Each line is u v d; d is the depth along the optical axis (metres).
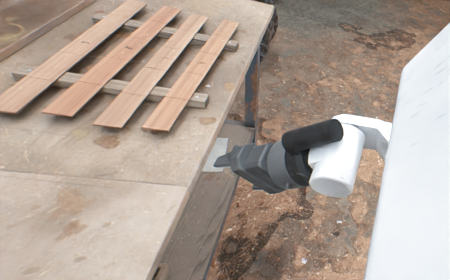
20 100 0.601
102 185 0.556
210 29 0.997
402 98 0.144
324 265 1.362
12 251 0.453
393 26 3.452
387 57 2.896
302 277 1.300
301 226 1.460
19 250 0.456
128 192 0.560
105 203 0.536
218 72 0.861
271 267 1.293
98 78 0.694
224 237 1.320
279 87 2.135
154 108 0.710
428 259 0.073
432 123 0.111
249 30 1.059
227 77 0.856
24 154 0.555
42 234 0.478
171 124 0.662
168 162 0.624
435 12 4.204
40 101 0.639
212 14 1.063
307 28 2.847
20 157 0.549
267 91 2.070
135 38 0.825
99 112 0.660
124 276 0.470
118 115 0.640
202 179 1.225
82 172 0.562
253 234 1.365
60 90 0.672
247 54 0.959
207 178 1.234
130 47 0.795
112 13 0.871
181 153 0.647
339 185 0.470
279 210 1.481
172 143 0.658
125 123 0.634
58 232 0.486
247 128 1.478
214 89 0.809
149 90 0.712
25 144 0.568
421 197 0.089
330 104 2.164
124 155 0.608
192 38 0.900
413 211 0.087
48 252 0.464
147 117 0.687
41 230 0.481
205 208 1.146
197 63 0.825
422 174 0.096
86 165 0.573
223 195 1.203
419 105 0.128
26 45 0.733
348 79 2.449
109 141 0.620
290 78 2.243
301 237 1.422
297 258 1.350
